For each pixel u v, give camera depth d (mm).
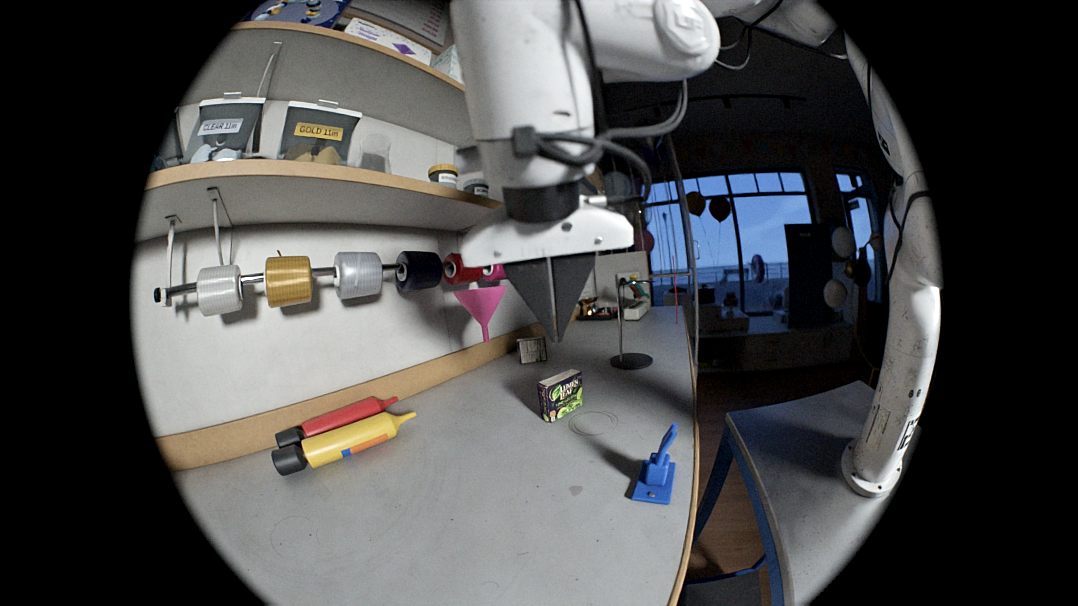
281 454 174
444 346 640
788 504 92
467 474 269
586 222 165
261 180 150
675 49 66
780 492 114
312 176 205
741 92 1291
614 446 302
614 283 1652
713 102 1611
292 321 312
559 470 270
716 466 294
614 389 487
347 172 248
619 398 444
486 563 133
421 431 374
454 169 474
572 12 58
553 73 83
